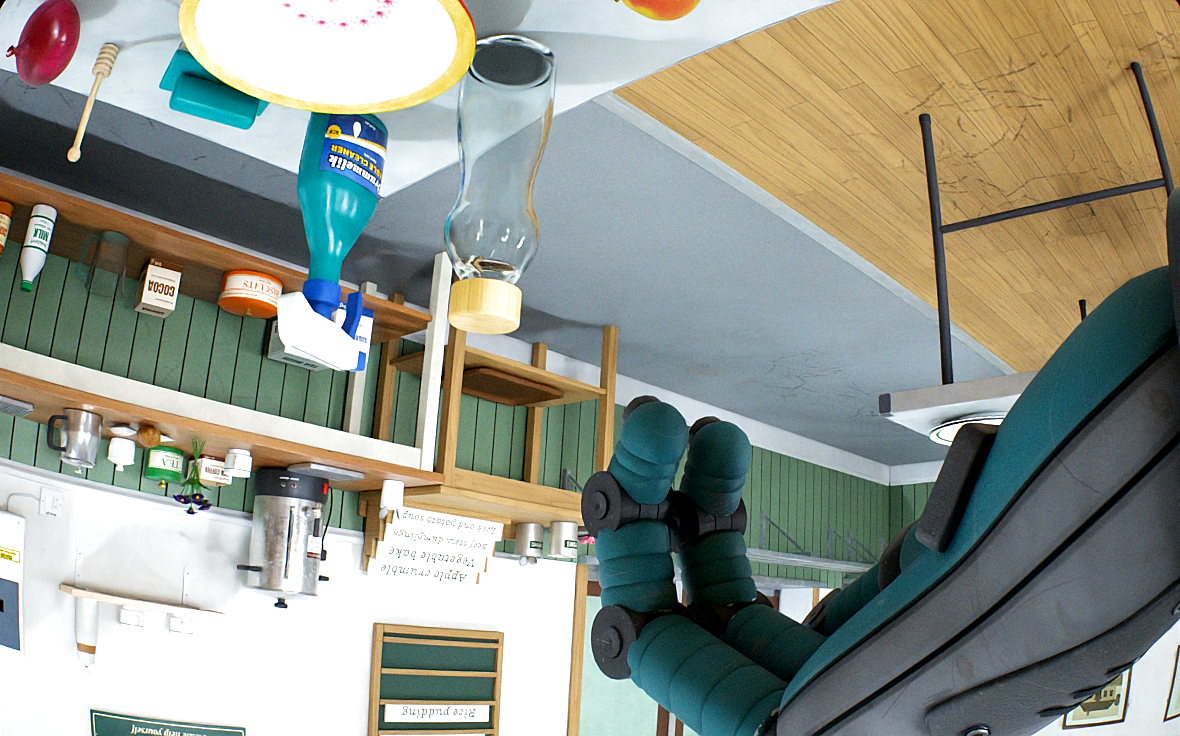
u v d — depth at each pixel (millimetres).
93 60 685
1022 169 2225
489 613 3676
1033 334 3484
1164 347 67
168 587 2718
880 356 3913
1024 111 1954
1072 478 73
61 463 2500
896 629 99
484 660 3603
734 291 3277
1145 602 74
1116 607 75
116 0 603
